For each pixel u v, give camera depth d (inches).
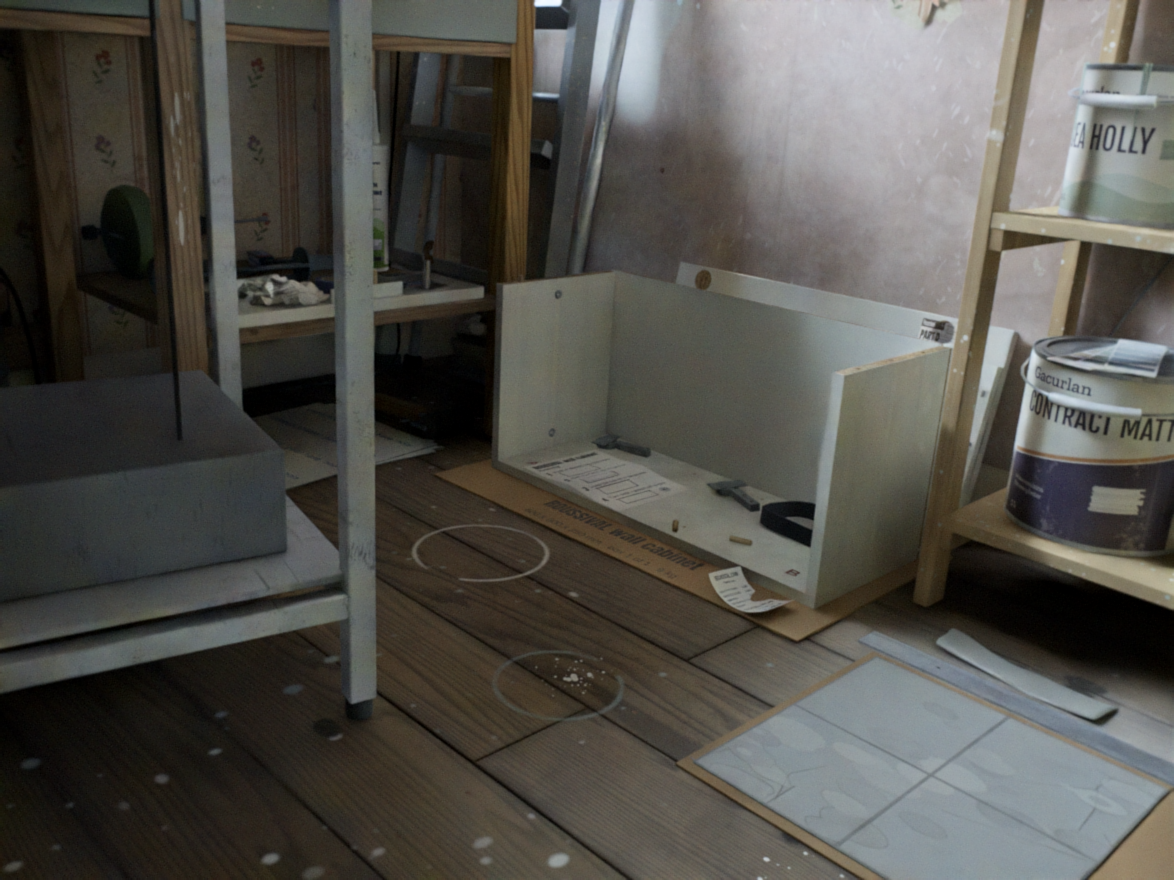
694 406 66.98
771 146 68.07
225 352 51.41
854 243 65.10
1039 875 34.78
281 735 40.18
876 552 54.43
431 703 42.67
